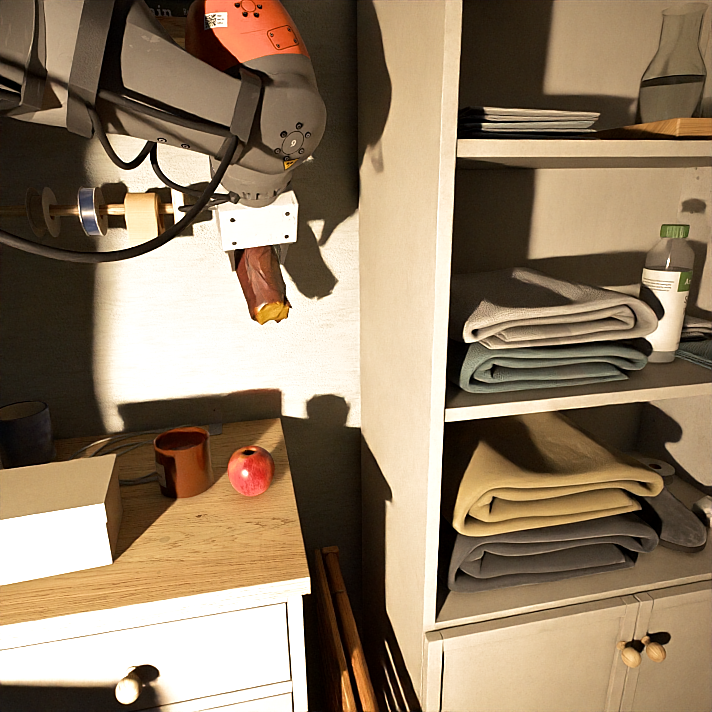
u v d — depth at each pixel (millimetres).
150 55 428
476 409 664
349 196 954
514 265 1034
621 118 989
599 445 879
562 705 847
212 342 982
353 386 1069
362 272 956
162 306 943
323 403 1067
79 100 414
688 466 1096
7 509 599
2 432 820
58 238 875
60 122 445
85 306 916
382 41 725
